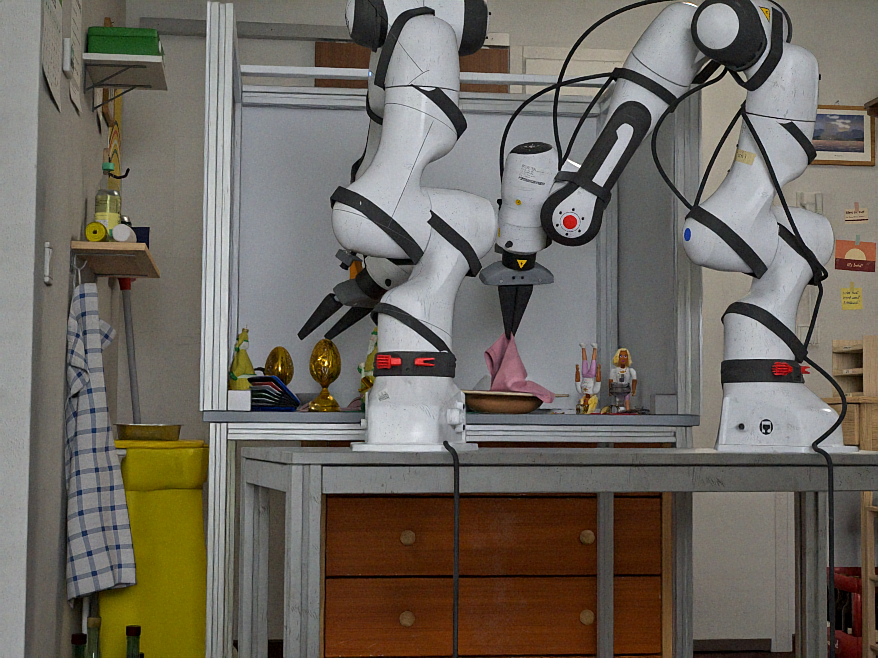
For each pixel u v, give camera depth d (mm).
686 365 2624
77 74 3541
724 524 5069
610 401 3241
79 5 3553
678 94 2397
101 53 3702
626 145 2381
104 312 4353
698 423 2610
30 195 2870
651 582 3357
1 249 2856
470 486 1984
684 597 2605
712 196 2326
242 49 4983
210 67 2557
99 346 3432
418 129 2151
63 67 3250
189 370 4892
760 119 2281
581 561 3339
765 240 2304
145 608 3627
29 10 2892
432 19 2171
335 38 4981
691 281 2626
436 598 3291
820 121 5219
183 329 4898
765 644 5055
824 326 5189
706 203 2316
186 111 4945
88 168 3835
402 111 2157
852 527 5156
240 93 3101
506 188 2516
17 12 2889
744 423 2276
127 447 3638
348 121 3251
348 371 3216
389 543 3285
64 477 3418
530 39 5116
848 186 5234
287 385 3200
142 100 4928
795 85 2258
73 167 3496
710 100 5159
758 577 5073
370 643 3265
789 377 2286
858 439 4704
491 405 2642
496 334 3256
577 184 2399
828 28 5261
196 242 4922
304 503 1926
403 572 3285
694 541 5052
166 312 4894
